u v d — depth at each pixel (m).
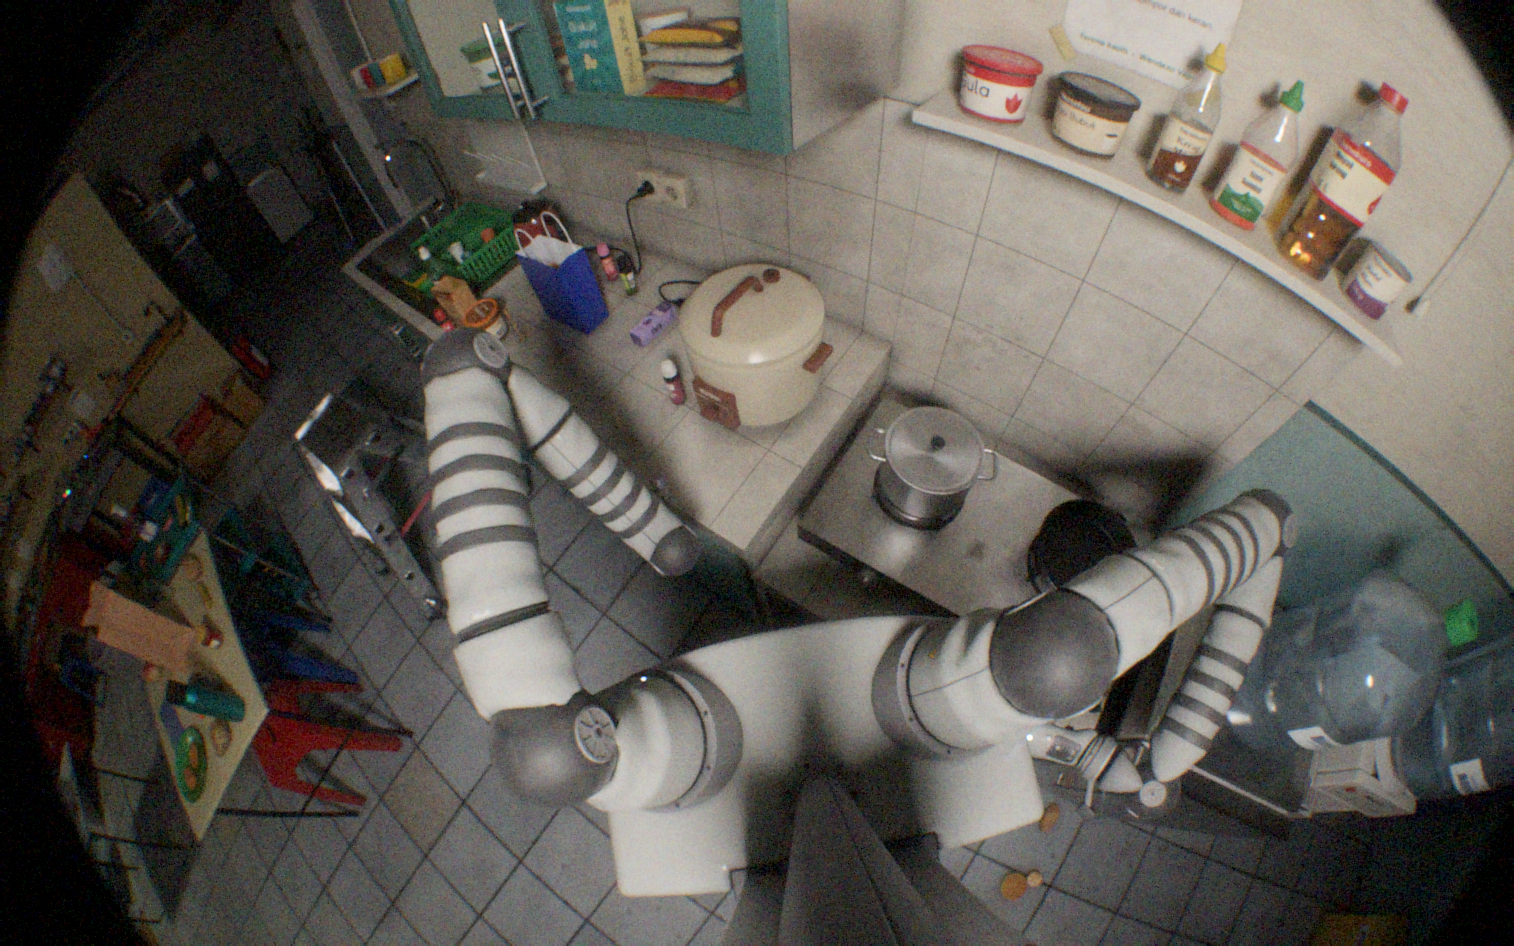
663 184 1.049
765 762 0.529
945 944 0.080
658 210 1.185
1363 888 0.755
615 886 1.211
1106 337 0.769
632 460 0.987
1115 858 1.157
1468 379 0.309
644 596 1.707
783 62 0.416
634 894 0.450
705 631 1.640
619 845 0.478
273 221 3.387
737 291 0.805
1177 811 0.719
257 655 1.123
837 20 0.438
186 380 1.884
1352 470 0.570
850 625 0.609
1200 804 0.609
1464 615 0.261
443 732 1.443
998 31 0.490
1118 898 1.082
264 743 0.973
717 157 0.945
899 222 0.849
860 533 0.950
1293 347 0.534
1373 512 0.574
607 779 0.381
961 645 0.466
